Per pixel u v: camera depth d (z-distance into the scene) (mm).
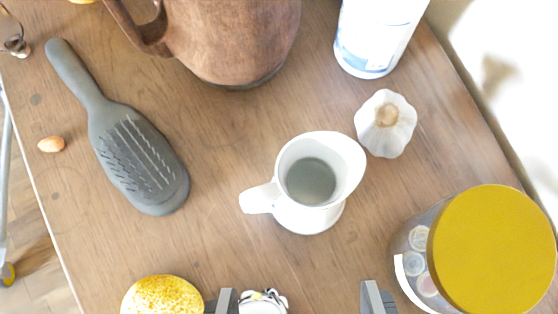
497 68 444
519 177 495
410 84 476
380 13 351
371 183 447
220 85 425
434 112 473
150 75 439
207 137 434
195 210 418
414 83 477
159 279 378
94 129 402
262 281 413
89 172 410
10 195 1145
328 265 425
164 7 337
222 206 422
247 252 417
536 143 440
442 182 458
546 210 474
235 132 439
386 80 473
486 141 475
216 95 444
